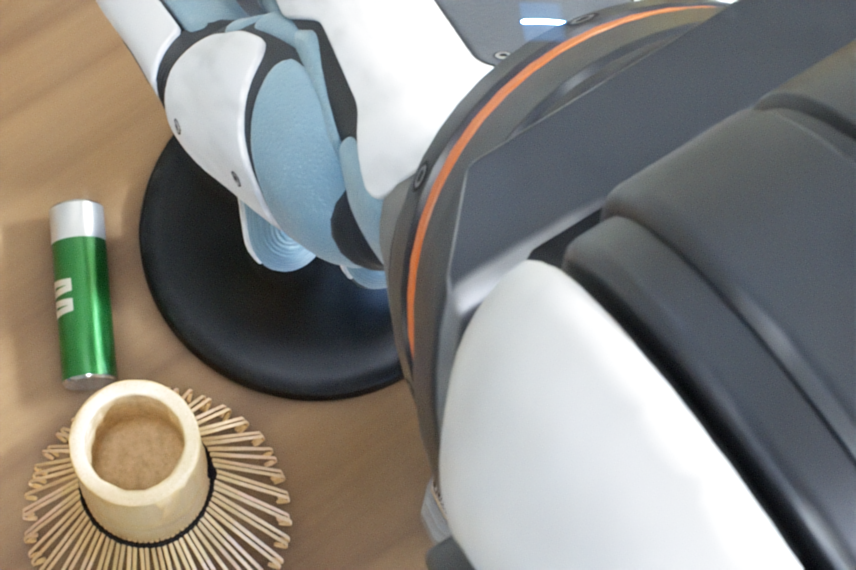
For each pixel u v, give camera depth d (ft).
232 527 1.713
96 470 1.601
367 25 0.880
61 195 1.906
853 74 0.487
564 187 0.624
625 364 0.446
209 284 1.857
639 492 0.431
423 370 0.635
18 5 1.955
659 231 0.475
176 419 1.551
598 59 0.668
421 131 0.813
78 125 1.926
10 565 1.811
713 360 0.441
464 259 0.620
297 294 1.830
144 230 1.882
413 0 0.896
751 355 0.439
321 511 1.841
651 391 0.438
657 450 0.432
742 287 0.444
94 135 1.924
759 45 0.634
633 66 0.644
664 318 0.454
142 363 1.868
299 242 0.919
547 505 0.449
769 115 0.492
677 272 0.463
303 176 0.890
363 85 0.854
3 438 1.841
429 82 0.837
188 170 1.893
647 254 0.474
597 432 0.441
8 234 1.893
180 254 1.871
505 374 0.472
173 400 1.538
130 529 1.604
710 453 0.428
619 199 0.507
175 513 1.590
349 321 1.847
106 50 1.948
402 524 1.842
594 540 0.437
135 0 1.053
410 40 0.867
